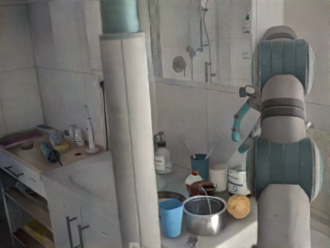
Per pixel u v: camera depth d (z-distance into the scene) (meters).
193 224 1.167
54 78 2.436
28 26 2.522
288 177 0.588
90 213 1.475
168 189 1.490
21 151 2.196
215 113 1.487
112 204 1.402
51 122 2.625
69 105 2.369
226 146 1.485
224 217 1.191
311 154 0.587
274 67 0.657
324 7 1.080
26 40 2.530
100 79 1.973
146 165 0.475
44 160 2.031
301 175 0.583
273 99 0.643
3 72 2.470
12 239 2.640
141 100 0.453
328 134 1.080
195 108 1.562
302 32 1.147
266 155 0.602
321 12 1.090
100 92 2.068
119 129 0.457
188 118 1.606
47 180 1.684
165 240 1.159
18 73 2.535
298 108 0.633
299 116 0.629
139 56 0.440
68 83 2.312
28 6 2.477
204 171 1.501
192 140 1.620
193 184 1.374
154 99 1.743
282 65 0.654
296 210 0.574
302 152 0.592
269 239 0.572
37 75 2.617
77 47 2.136
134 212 0.486
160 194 1.416
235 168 1.414
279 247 0.564
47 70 2.484
